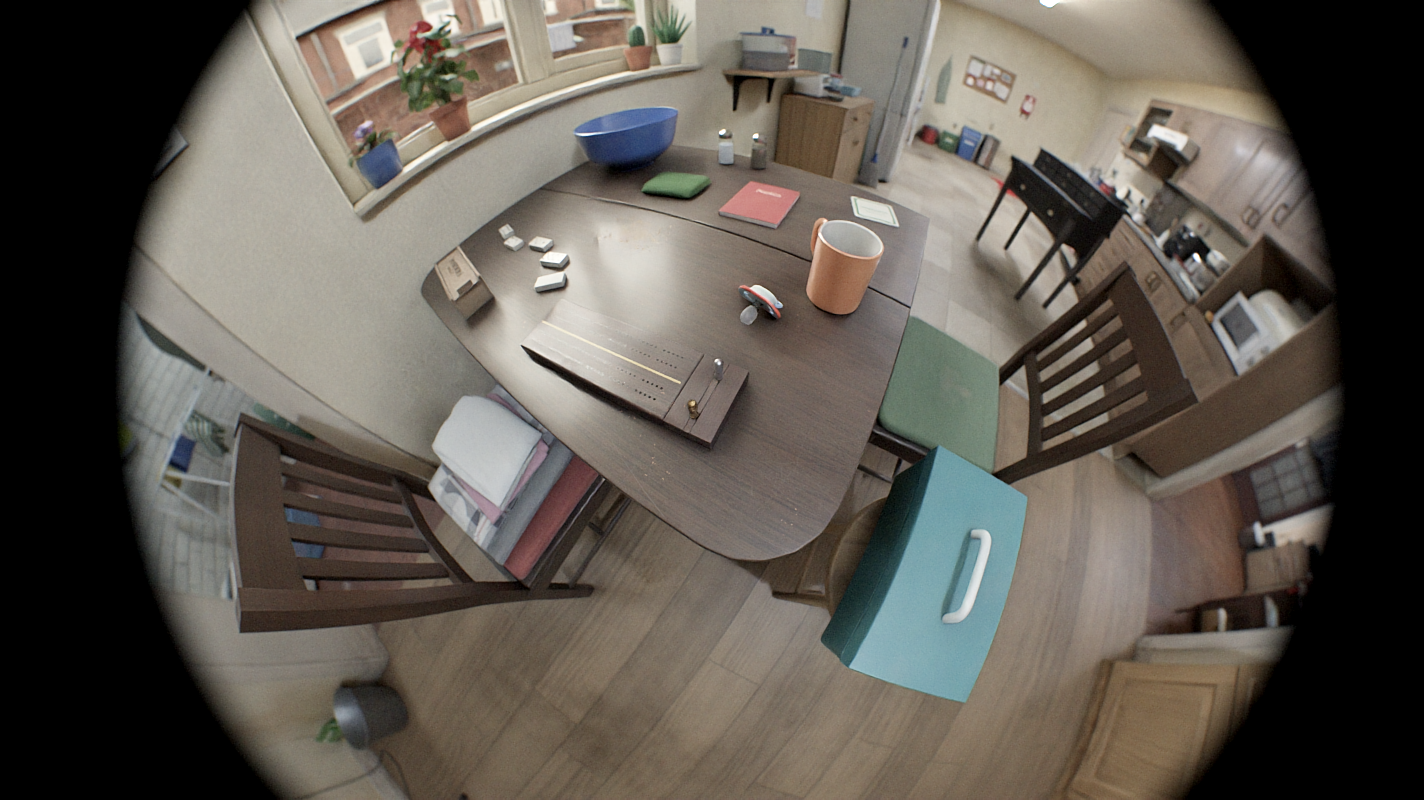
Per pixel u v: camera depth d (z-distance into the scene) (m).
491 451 0.475
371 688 0.341
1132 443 0.826
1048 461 0.423
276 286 0.168
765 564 0.879
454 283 0.374
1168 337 0.199
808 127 1.400
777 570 0.869
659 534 0.922
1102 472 0.941
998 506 0.336
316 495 0.770
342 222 0.256
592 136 0.503
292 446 0.190
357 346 0.385
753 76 0.933
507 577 0.493
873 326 0.380
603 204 0.546
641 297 0.400
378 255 0.362
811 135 1.433
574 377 0.318
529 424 0.557
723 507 0.269
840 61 1.620
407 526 0.359
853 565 0.433
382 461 0.502
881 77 1.540
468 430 0.494
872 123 1.904
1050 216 1.137
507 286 0.424
